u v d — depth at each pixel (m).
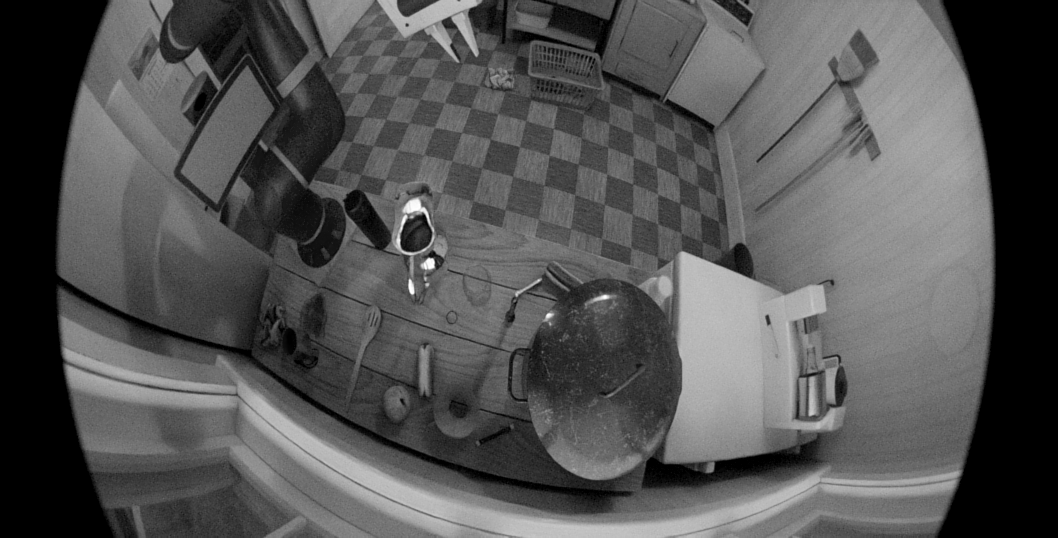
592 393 0.488
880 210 0.554
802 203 1.211
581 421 0.478
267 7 0.254
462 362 0.732
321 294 0.724
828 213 0.974
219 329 0.506
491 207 1.827
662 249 1.897
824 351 0.896
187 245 0.355
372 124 1.914
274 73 0.344
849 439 0.550
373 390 0.678
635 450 0.476
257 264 0.688
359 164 1.811
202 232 0.413
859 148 0.680
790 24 1.107
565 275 0.794
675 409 0.520
